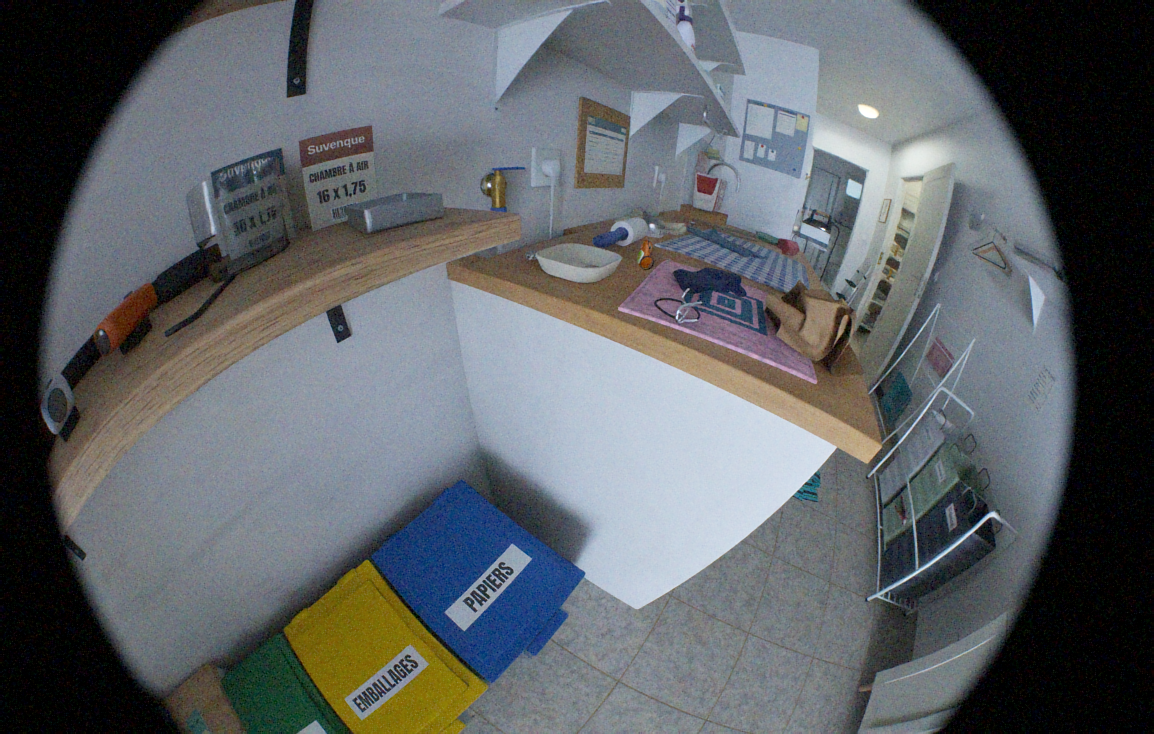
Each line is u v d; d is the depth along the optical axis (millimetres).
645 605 791
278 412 315
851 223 3466
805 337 287
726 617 725
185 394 66
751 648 618
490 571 492
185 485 189
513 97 389
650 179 943
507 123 415
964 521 291
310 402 358
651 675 605
